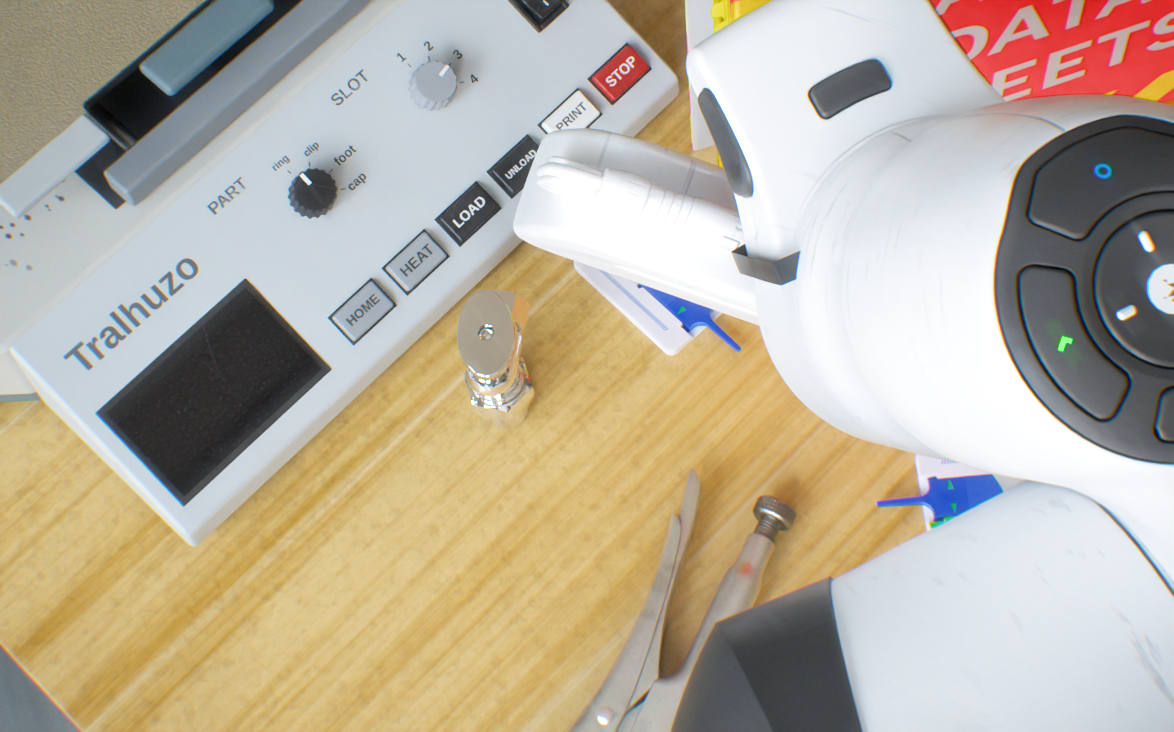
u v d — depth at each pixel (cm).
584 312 95.2
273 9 95.4
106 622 90.5
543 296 95.7
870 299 49.6
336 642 89.2
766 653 48.6
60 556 92.0
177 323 90.7
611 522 90.6
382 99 94.3
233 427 90.2
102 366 89.7
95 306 90.1
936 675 47.2
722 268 63.4
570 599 89.2
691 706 49.8
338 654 89.0
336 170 93.3
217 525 90.5
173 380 90.1
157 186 91.5
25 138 89.8
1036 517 49.7
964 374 45.6
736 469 91.2
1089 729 46.6
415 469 92.4
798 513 90.1
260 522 91.9
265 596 90.4
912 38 58.6
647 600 87.3
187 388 90.2
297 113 93.4
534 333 94.9
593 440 92.4
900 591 49.2
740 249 60.8
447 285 93.3
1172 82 95.9
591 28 96.9
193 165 92.2
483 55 95.6
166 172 91.4
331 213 92.9
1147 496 45.1
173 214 91.5
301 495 92.3
